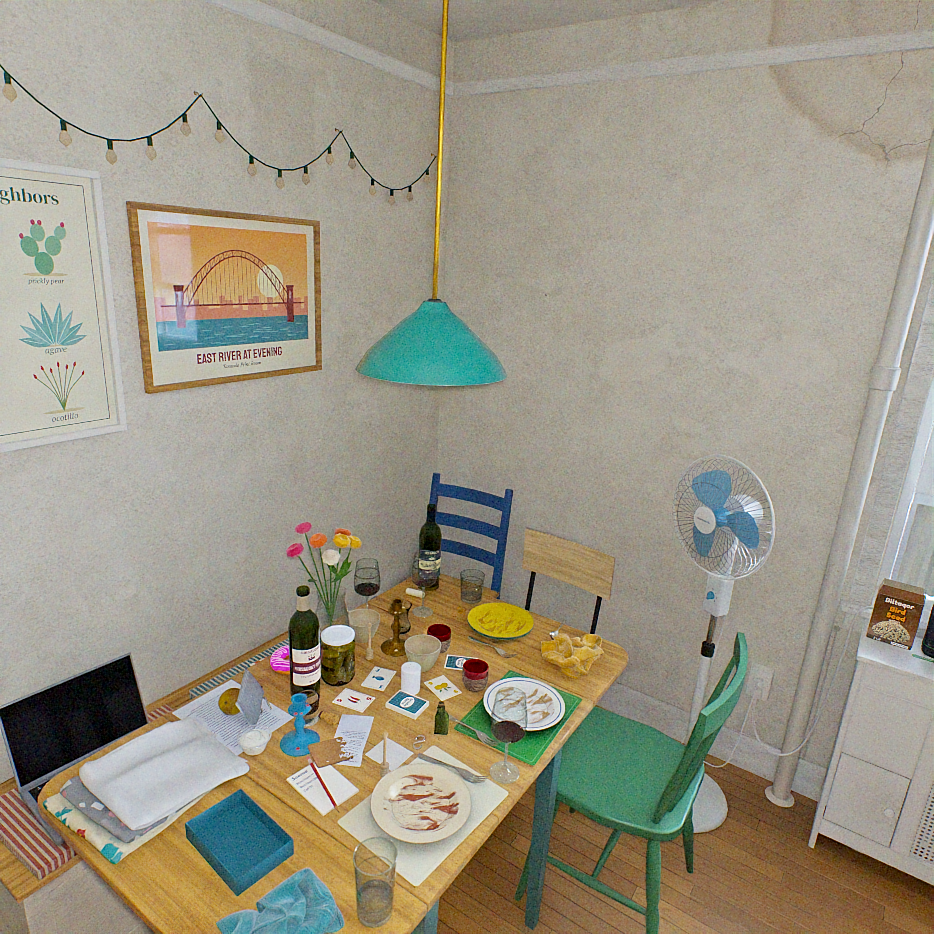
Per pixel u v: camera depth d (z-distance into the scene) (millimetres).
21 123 1454
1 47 1396
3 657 1666
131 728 1840
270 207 2029
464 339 1236
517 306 2656
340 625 1727
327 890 1117
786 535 2266
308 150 2100
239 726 1539
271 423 2216
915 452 2170
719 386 2281
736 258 2160
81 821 1247
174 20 1675
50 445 1650
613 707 2816
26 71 1441
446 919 1900
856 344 2024
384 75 2295
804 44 1911
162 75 1680
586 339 2520
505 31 2397
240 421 2110
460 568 3144
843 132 1923
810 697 2251
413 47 2381
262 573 2328
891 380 1909
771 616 2357
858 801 2086
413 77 2398
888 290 1947
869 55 1850
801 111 1970
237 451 2125
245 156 1922
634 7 2109
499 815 1335
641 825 1695
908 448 2000
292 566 2443
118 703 1819
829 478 2150
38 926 1503
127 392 1783
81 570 1785
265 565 2332
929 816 1988
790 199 2037
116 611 1896
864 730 2027
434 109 2543
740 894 2028
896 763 1996
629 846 2174
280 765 1431
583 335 2524
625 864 2108
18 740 1636
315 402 2360
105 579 1847
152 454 1883
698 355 2298
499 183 2580
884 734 1997
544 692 1687
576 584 2493
